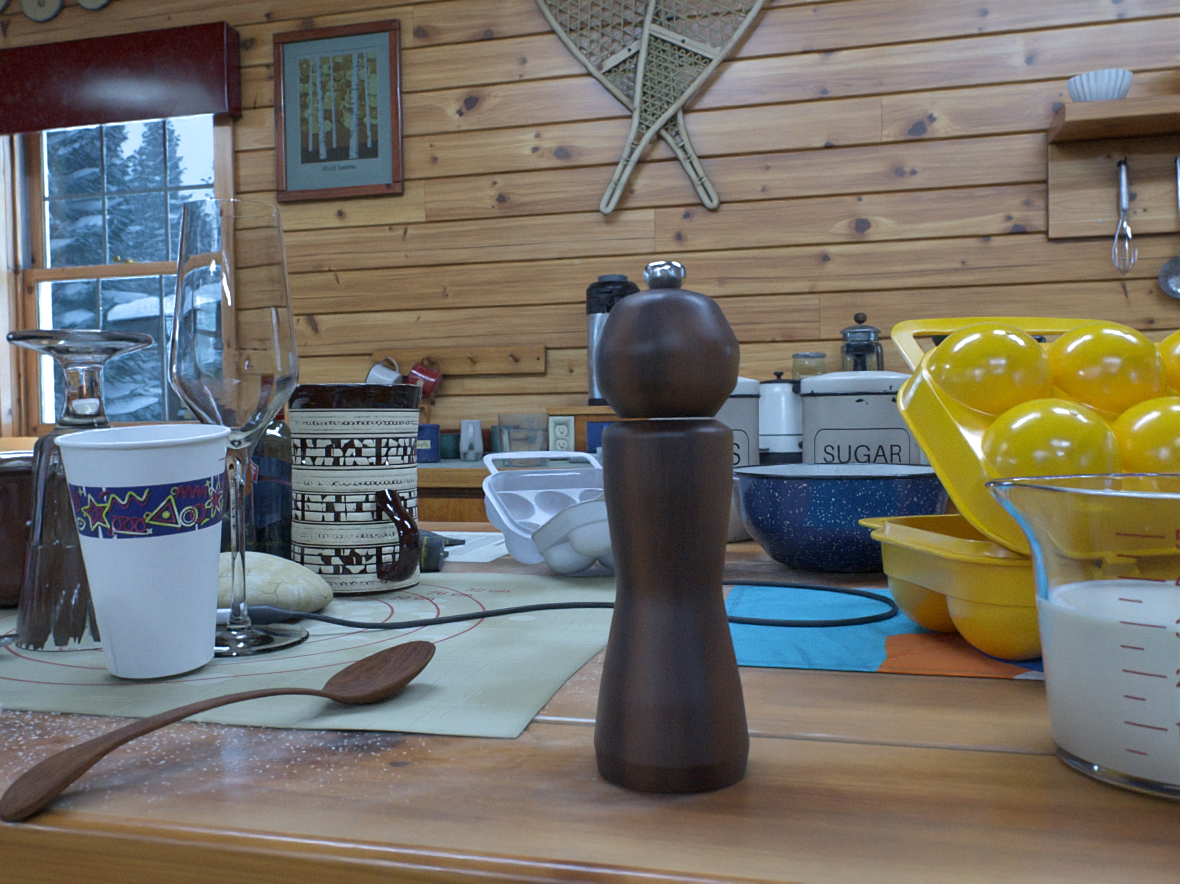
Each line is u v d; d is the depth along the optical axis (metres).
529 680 0.499
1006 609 0.494
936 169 2.690
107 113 3.222
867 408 0.956
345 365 3.139
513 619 0.646
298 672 0.519
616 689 0.361
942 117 2.682
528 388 2.992
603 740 0.364
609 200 2.915
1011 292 2.652
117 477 0.480
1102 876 0.285
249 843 0.322
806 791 0.352
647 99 2.835
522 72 2.969
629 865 0.297
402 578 0.727
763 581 0.749
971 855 0.299
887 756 0.385
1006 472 0.475
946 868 0.291
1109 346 0.526
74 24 3.348
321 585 0.665
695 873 0.291
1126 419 0.498
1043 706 0.445
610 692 0.363
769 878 0.287
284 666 0.532
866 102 2.729
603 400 2.723
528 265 2.981
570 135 2.938
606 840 0.314
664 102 2.826
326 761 0.390
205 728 0.434
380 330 3.106
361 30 3.069
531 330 2.985
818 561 0.794
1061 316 2.623
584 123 2.926
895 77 2.709
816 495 0.766
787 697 0.465
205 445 0.501
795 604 0.678
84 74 3.233
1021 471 0.469
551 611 0.668
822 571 0.809
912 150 2.704
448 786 0.362
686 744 0.349
